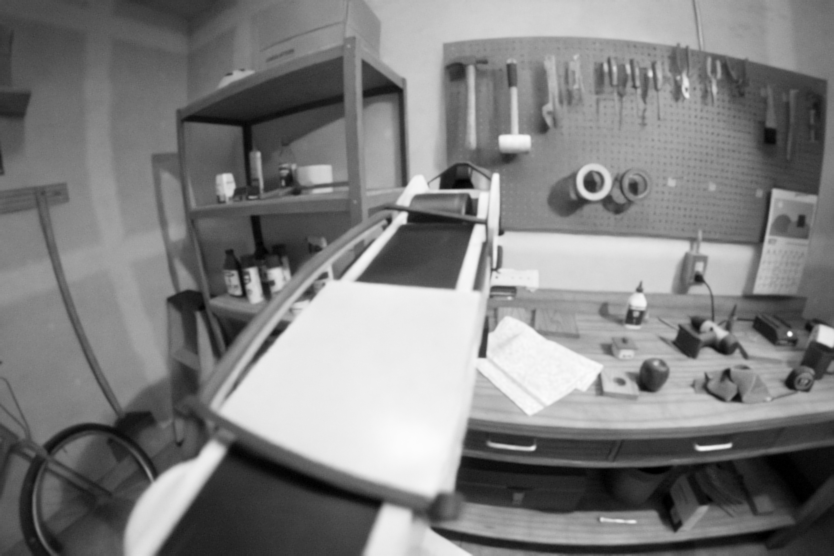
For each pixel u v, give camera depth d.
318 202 0.763
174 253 1.376
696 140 0.710
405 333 0.094
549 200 0.932
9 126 0.471
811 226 0.578
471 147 0.897
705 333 0.662
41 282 0.664
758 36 0.513
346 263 1.265
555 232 0.978
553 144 0.876
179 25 1.104
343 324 0.101
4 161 0.480
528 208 0.961
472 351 0.086
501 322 0.914
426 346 0.088
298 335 0.097
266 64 0.753
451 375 0.077
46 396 0.630
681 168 0.756
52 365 0.680
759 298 0.748
